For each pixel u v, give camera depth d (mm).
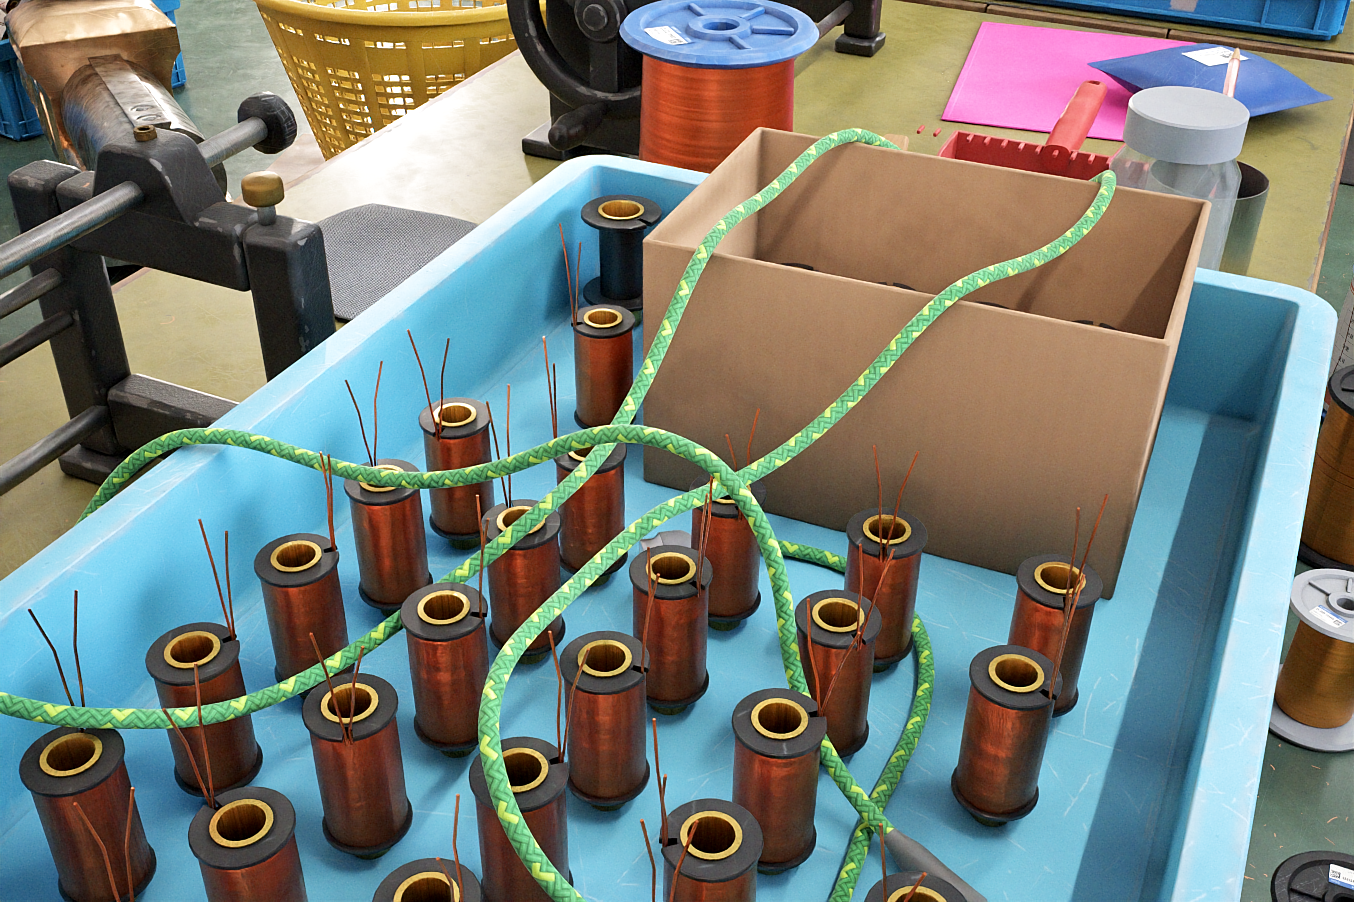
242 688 456
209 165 684
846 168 653
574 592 444
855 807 460
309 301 650
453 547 588
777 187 599
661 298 574
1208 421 671
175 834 464
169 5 3185
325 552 490
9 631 451
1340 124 1210
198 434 519
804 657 464
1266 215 1060
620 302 726
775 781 421
